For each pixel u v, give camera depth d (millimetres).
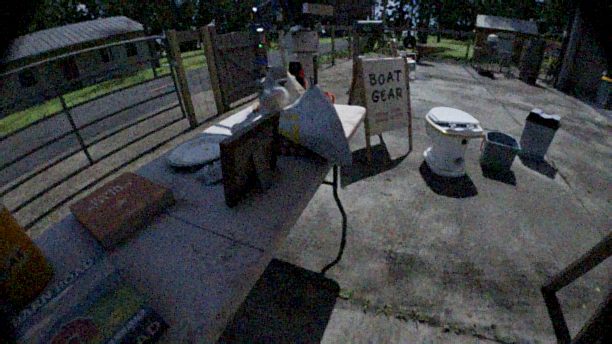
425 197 1676
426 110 3355
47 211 1803
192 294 345
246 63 4066
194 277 372
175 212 516
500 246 1243
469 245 1279
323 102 656
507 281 1053
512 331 848
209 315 317
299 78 1001
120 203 497
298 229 1495
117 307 272
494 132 1998
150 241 443
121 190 544
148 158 2551
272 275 1223
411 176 1913
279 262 1292
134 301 281
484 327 889
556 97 4458
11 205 1938
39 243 439
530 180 1762
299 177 606
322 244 1382
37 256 339
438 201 1628
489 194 1650
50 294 279
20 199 2029
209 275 375
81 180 2257
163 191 527
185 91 3029
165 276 373
